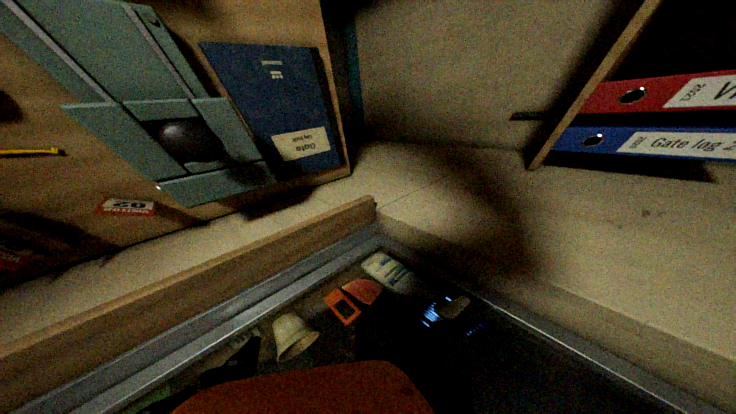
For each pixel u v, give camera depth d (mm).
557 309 234
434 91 819
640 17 300
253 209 460
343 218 349
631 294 199
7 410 181
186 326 252
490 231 310
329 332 3623
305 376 81
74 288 274
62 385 200
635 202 350
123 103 183
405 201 430
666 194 365
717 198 339
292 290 331
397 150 913
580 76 530
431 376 97
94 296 257
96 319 185
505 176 512
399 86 915
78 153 260
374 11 792
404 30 758
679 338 164
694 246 248
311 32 348
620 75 486
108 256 337
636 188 396
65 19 194
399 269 474
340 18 912
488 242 287
